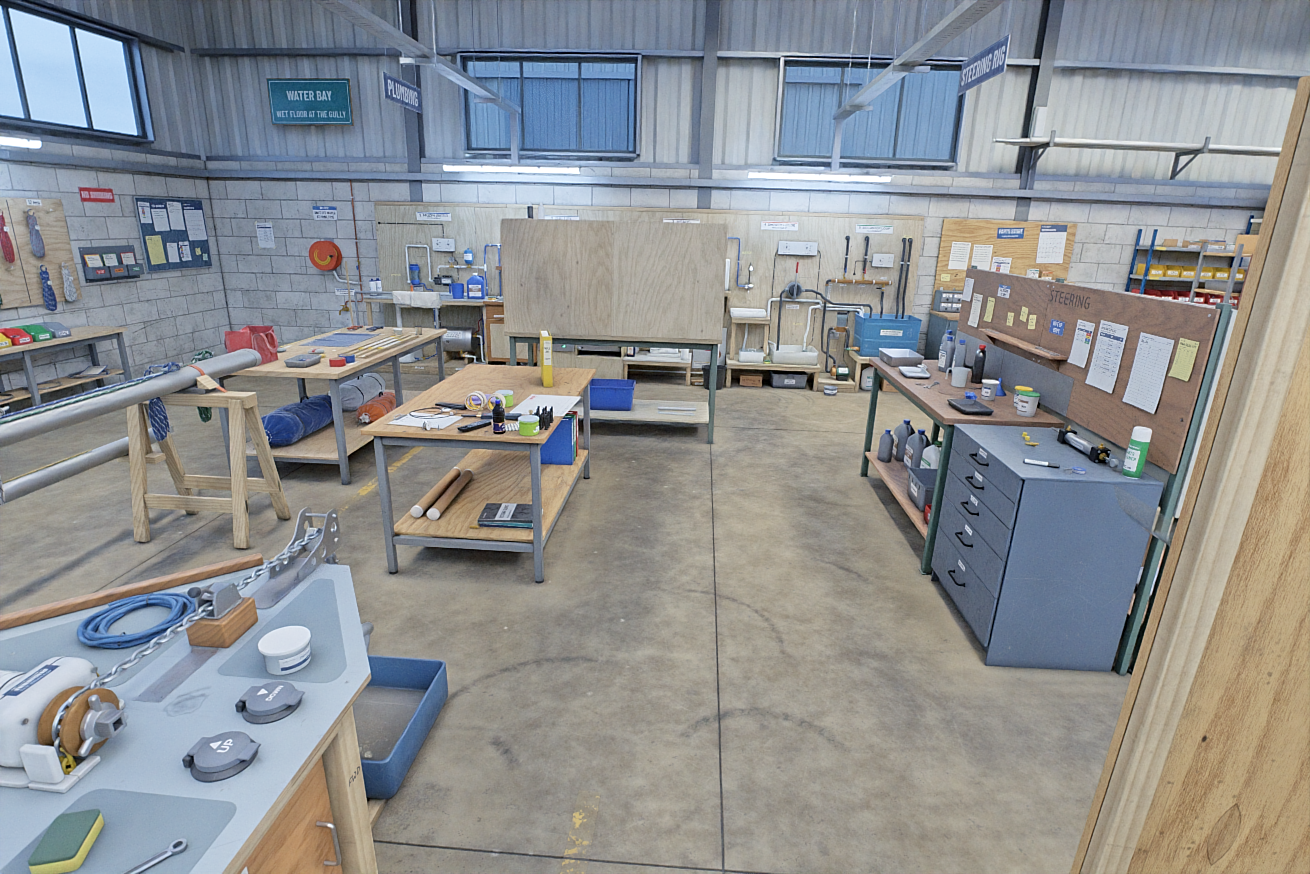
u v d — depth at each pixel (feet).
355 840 5.155
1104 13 22.812
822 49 23.695
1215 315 7.641
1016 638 9.200
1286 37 22.615
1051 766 7.584
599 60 24.093
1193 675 2.730
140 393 10.445
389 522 11.046
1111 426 9.536
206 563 11.474
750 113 24.492
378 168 25.328
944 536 10.989
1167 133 23.825
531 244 17.225
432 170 25.230
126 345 22.503
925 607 10.806
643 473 16.298
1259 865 3.147
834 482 16.073
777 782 7.293
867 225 24.627
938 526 11.285
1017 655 9.281
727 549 12.584
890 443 15.414
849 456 17.953
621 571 11.675
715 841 6.560
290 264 26.673
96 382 21.255
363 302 26.965
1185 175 24.196
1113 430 9.485
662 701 8.505
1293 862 3.130
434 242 25.725
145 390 10.546
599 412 19.014
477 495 12.819
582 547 12.496
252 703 4.370
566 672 9.002
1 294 18.128
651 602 10.742
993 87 23.764
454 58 24.611
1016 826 6.791
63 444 17.078
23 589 10.459
